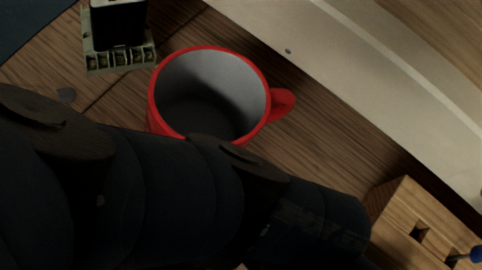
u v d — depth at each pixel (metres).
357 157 0.396
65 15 0.374
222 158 0.053
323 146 0.391
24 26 0.356
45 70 0.351
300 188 0.063
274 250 0.061
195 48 0.287
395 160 0.406
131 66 0.364
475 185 0.324
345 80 0.329
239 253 0.059
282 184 0.058
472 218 0.407
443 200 0.404
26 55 0.350
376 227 0.310
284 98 0.308
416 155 0.347
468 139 0.291
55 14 0.369
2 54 0.341
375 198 0.354
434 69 0.286
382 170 0.398
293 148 0.383
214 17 0.412
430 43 0.293
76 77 0.356
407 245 0.311
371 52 0.288
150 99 0.266
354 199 0.071
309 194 0.064
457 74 0.291
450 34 0.273
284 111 0.335
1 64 0.338
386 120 0.337
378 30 0.284
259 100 0.301
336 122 0.404
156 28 0.392
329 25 0.292
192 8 0.410
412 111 0.309
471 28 0.256
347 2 0.287
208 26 0.407
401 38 0.288
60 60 0.357
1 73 0.338
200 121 0.367
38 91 0.342
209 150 0.053
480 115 0.284
